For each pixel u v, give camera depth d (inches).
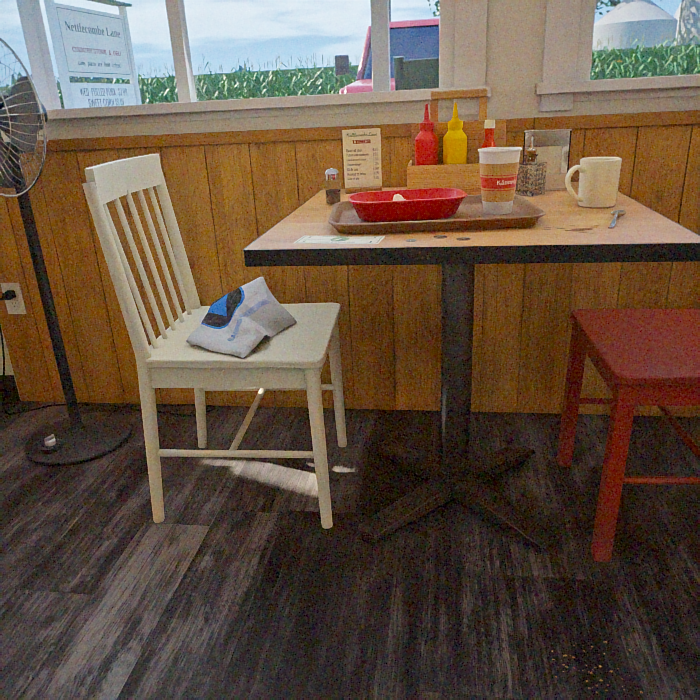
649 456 69.93
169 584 54.72
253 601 52.36
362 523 59.61
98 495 68.01
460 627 48.75
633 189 68.94
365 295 78.00
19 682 45.97
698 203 68.52
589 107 66.93
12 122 61.07
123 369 87.14
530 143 57.78
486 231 44.52
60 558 58.63
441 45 66.61
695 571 53.12
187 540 60.19
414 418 80.86
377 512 62.83
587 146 68.03
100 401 89.71
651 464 68.43
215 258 79.03
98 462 74.45
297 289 79.05
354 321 79.51
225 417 83.68
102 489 69.06
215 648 48.00
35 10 168.30
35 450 76.34
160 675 45.95
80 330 85.79
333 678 44.99
